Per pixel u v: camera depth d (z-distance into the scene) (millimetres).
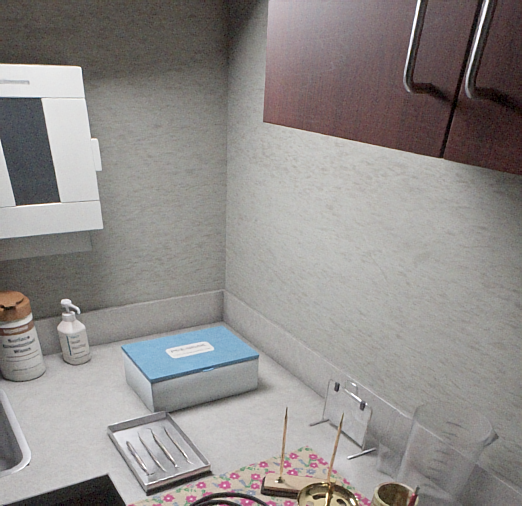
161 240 1404
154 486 989
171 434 1142
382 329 1061
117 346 1475
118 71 1129
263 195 1272
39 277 1302
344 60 546
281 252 1282
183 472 1009
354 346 1154
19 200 1104
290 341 1343
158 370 1166
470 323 875
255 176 1275
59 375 1332
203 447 1113
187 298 1532
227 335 1326
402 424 1075
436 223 871
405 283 970
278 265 1311
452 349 925
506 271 791
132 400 1251
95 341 1466
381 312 1048
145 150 1250
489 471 922
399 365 1052
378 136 539
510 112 419
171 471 1041
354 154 979
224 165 1368
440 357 954
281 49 622
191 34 1156
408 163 881
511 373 838
